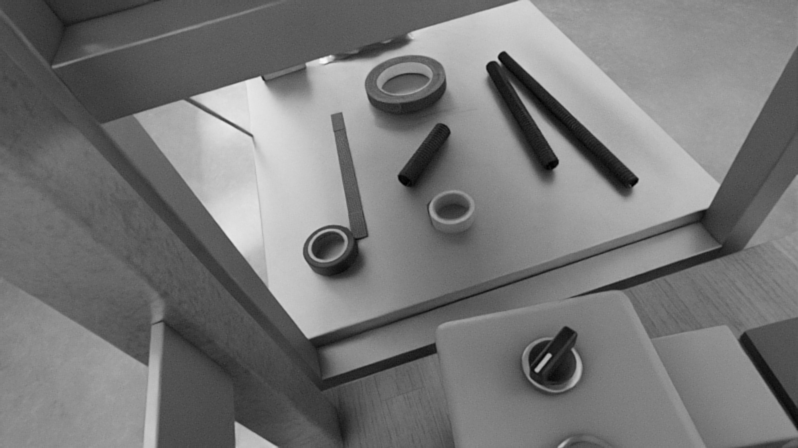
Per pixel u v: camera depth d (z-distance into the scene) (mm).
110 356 1540
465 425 229
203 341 231
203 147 2157
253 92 761
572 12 2393
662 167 539
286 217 579
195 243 278
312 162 634
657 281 475
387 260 516
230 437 236
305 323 483
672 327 444
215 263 295
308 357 441
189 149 2164
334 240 545
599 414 222
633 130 582
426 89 664
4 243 156
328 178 610
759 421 262
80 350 1572
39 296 178
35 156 145
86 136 210
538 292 487
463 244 514
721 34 2102
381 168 607
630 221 500
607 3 2397
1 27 170
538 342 240
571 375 227
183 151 2161
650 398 223
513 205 537
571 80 660
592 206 520
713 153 1687
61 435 1396
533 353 236
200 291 232
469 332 259
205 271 246
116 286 185
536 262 487
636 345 240
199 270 239
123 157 223
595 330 249
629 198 519
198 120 2297
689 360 289
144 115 2398
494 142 605
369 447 418
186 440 196
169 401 193
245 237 1775
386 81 724
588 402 226
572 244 494
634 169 543
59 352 1579
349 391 452
